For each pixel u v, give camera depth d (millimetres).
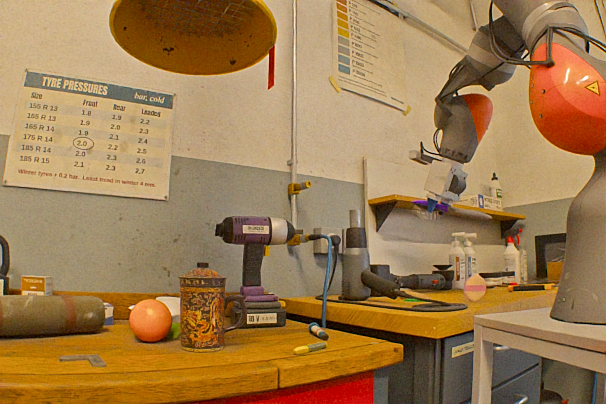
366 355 599
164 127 1010
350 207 1339
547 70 531
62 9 879
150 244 958
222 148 1105
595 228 474
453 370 671
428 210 1025
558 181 1657
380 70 1522
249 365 516
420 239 1479
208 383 455
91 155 894
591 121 478
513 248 1569
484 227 1762
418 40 1730
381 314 756
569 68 500
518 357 821
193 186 1043
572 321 470
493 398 745
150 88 999
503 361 779
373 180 1376
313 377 540
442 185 976
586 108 476
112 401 389
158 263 963
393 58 1582
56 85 857
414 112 1616
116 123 938
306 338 730
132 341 633
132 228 937
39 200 816
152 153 983
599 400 633
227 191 1097
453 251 1378
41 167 821
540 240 1548
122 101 952
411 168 1504
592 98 471
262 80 1210
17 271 767
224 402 480
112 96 938
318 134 1305
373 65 1502
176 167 1022
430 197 1000
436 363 656
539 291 1008
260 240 892
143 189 959
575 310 471
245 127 1155
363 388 610
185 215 1020
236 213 1103
